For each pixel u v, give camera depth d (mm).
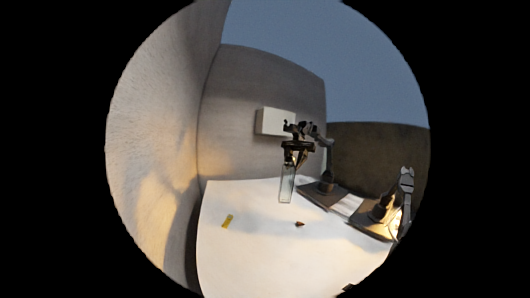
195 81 685
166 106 336
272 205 637
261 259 227
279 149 1608
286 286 87
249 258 226
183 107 584
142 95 121
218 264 159
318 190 750
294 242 321
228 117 1247
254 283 103
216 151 1234
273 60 1374
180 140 613
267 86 1403
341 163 2853
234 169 1358
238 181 975
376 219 236
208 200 576
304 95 1707
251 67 1256
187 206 610
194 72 579
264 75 1357
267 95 1423
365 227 238
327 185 701
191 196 777
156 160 287
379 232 138
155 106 235
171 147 463
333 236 307
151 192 202
